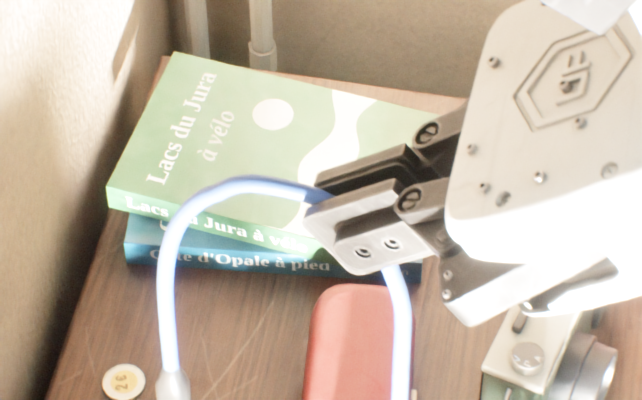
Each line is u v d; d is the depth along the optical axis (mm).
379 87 1308
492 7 1363
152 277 1210
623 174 529
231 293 1202
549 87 573
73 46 1181
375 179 631
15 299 1137
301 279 1208
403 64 1427
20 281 1141
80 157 1237
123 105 1333
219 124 1233
